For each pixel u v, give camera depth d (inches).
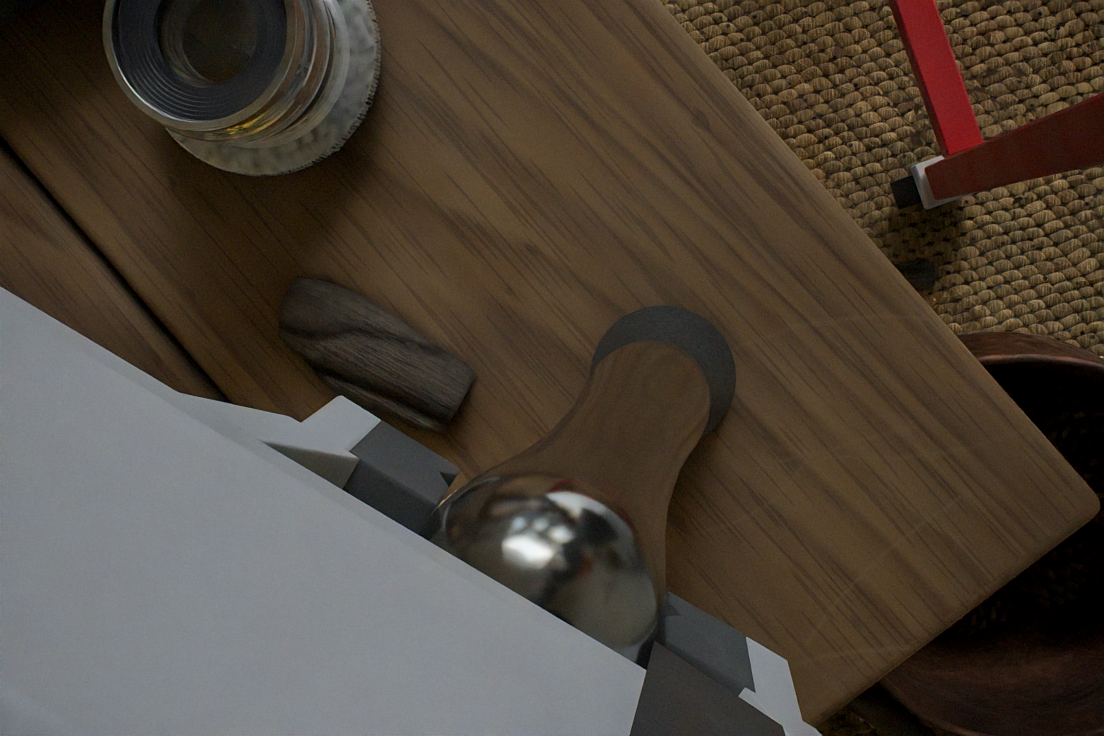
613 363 8.82
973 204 41.44
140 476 2.58
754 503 11.81
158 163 12.33
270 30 10.36
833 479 11.69
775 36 41.83
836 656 11.84
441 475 4.84
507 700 2.57
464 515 4.16
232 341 12.40
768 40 41.87
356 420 4.83
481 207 11.92
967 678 37.47
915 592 11.68
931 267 41.60
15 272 12.66
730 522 11.86
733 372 11.50
